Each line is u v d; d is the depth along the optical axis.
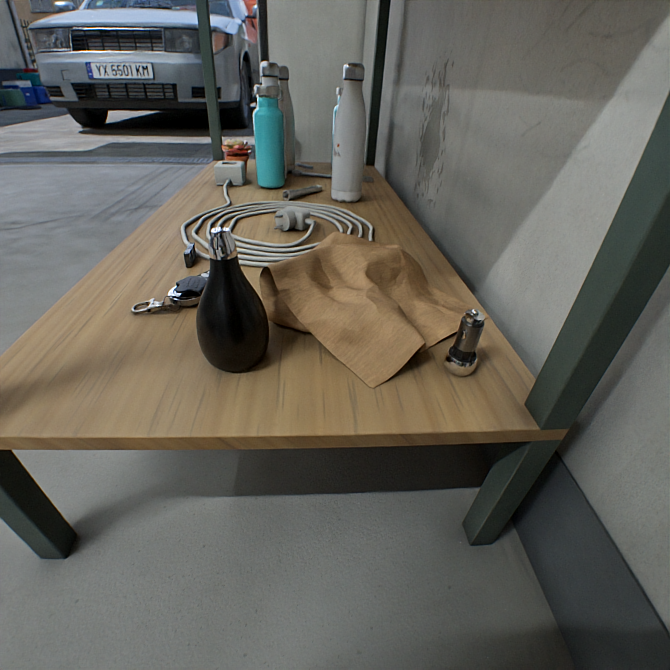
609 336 0.246
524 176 0.435
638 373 0.281
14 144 2.626
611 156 0.304
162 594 0.370
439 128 0.713
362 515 0.455
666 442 0.256
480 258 0.552
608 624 0.296
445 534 0.439
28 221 1.257
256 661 0.330
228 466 0.502
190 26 2.678
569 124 0.354
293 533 0.432
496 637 0.353
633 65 0.277
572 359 0.263
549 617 0.368
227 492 0.471
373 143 1.159
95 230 1.204
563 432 0.306
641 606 0.266
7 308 0.795
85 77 2.731
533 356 0.421
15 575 0.372
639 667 0.263
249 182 0.934
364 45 1.640
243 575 0.391
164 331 0.387
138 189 1.641
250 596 0.375
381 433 0.291
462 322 0.328
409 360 0.367
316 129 1.871
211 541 0.419
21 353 0.345
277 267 0.370
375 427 0.294
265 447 0.291
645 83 0.267
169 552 0.405
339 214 0.734
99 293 0.445
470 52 0.570
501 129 0.484
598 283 0.238
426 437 0.297
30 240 1.117
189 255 0.502
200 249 0.568
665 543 0.253
